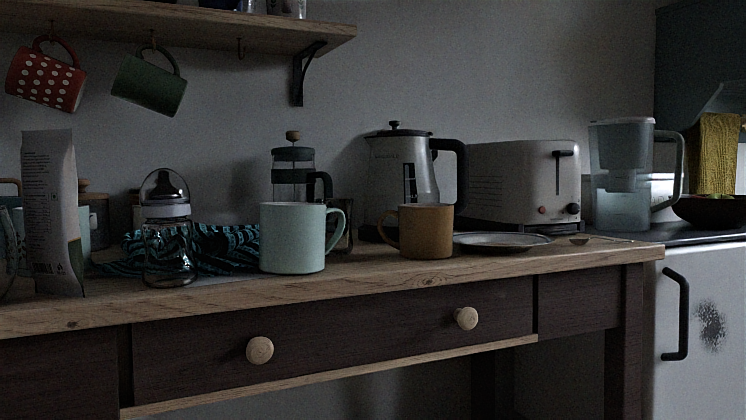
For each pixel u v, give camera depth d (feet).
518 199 3.432
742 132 6.054
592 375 3.856
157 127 3.564
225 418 3.863
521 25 4.760
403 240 2.765
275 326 2.305
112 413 2.070
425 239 2.695
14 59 2.714
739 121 5.546
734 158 5.560
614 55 5.245
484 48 4.611
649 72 5.458
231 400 3.873
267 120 3.865
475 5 4.547
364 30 4.139
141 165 3.536
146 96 2.997
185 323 2.149
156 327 2.105
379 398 4.378
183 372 2.157
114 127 3.458
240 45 3.543
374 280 2.395
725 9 4.838
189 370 2.166
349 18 4.082
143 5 2.821
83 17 2.880
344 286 2.336
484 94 4.638
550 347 4.223
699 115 5.114
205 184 3.711
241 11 3.211
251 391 2.291
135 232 2.675
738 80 4.805
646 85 5.452
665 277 3.440
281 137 3.915
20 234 2.404
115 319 1.964
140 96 2.992
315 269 2.400
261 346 2.177
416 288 2.587
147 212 2.104
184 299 2.060
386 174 3.357
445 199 4.534
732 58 4.797
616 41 5.245
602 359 3.768
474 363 4.573
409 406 4.501
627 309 3.182
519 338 2.887
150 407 2.126
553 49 4.926
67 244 1.965
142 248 2.416
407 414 4.498
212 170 3.725
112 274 2.421
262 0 3.803
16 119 3.240
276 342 2.311
